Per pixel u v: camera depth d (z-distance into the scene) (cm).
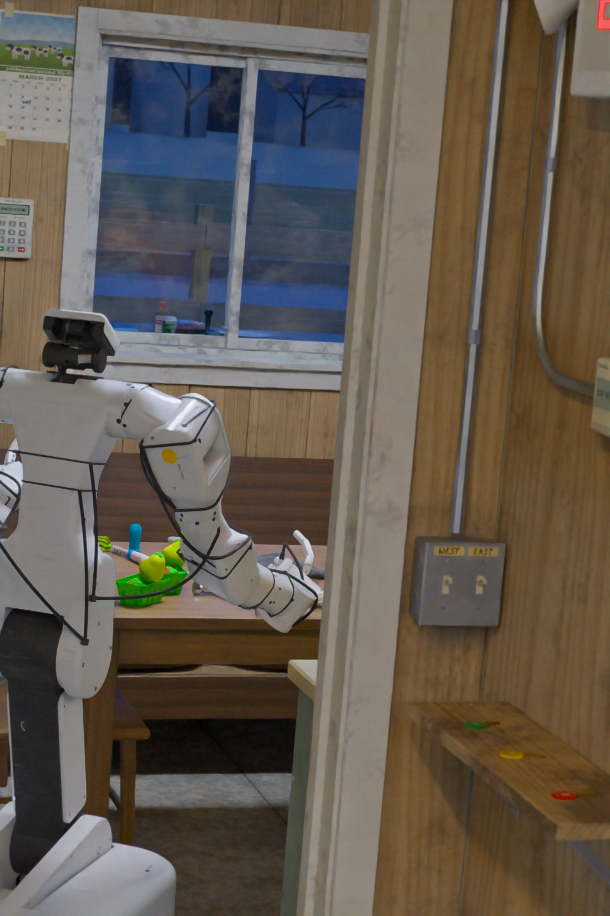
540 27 263.3
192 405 383.0
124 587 446.4
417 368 265.0
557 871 252.4
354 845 273.8
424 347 266.2
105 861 400.8
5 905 371.5
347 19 627.8
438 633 273.5
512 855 265.3
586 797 230.6
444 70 259.3
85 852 396.7
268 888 500.4
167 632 448.1
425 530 270.5
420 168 260.6
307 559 441.6
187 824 541.1
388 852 276.8
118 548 497.3
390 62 260.6
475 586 268.2
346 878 274.3
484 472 271.5
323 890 276.0
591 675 245.1
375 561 267.8
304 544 446.2
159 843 525.3
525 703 262.9
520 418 267.0
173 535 626.9
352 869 274.3
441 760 276.8
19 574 369.7
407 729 274.6
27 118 605.5
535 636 260.6
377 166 264.1
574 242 253.1
